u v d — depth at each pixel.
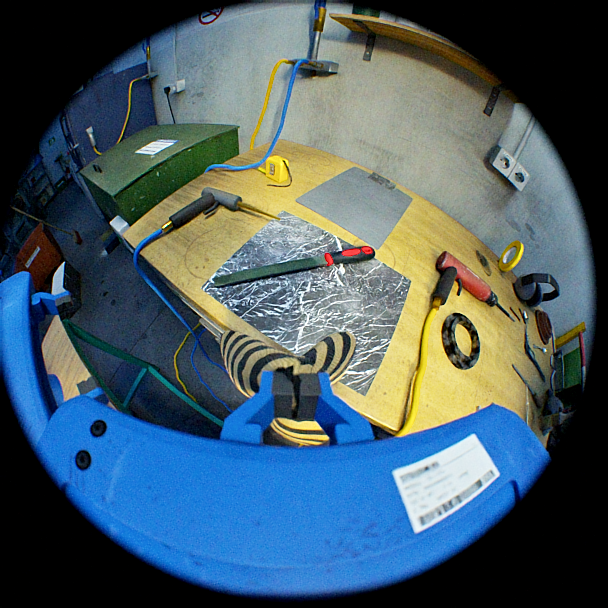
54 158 1.440
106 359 0.969
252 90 0.550
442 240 0.471
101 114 0.438
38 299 0.071
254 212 0.436
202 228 0.404
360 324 0.329
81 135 0.418
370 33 0.178
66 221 1.595
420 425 0.256
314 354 0.118
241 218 0.424
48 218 1.680
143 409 0.882
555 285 0.257
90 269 1.268
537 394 0.262
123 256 1.357
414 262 0.413
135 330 1.097
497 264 0.478
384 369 0.300
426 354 0.300
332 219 0.442
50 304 0.084
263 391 0.082
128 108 0.577
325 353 0.127
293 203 0.462
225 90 0.578
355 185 0.531
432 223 0.502
